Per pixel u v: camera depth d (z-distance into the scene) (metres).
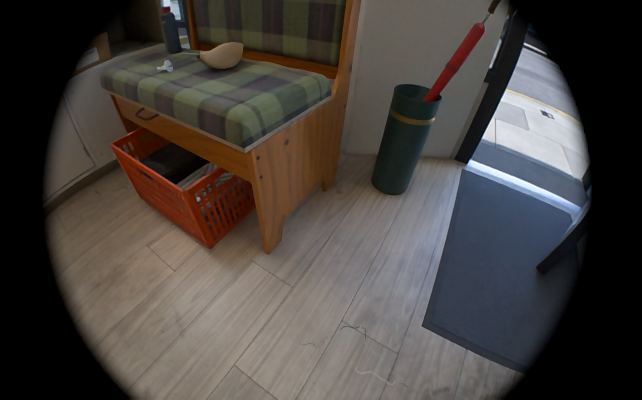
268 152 0.602
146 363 0.570
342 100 0.854
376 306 0.733
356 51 0.979
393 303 0.742
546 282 0.784
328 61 0.784
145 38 1.136
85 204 0.969
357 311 0.720
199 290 0.740
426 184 1.175
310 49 0.792
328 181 1.074
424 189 1.147
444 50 0.957
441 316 0.707
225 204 0.837
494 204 1.085
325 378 0.586
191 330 0.650
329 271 0.814
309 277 0.795
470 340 0.651
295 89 0.624
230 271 0.796
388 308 0.730
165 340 0.622
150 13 1.000
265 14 0.803
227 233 0.908
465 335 0.663
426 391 0.562
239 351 0.622
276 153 0.634
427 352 0.636
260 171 0.605
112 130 1.037
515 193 1.153
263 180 0.632
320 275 0.802
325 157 0.932
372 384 0.578
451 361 0.616
